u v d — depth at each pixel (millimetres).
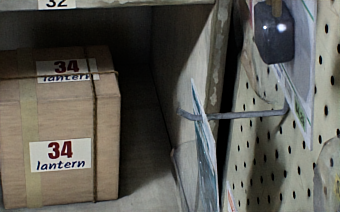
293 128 632
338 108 537
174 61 1035
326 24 549
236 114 633
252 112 636
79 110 904
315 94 579
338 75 533
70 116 907
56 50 969
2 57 950
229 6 798
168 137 1104
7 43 1188
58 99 892
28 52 961
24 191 959
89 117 913
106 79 926
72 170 954
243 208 799
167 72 1093
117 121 924
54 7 765
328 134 558
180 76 1000
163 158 1067
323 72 560
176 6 1000
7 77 912
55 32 1191
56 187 965
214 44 822
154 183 1027
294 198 639
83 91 904
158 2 782
